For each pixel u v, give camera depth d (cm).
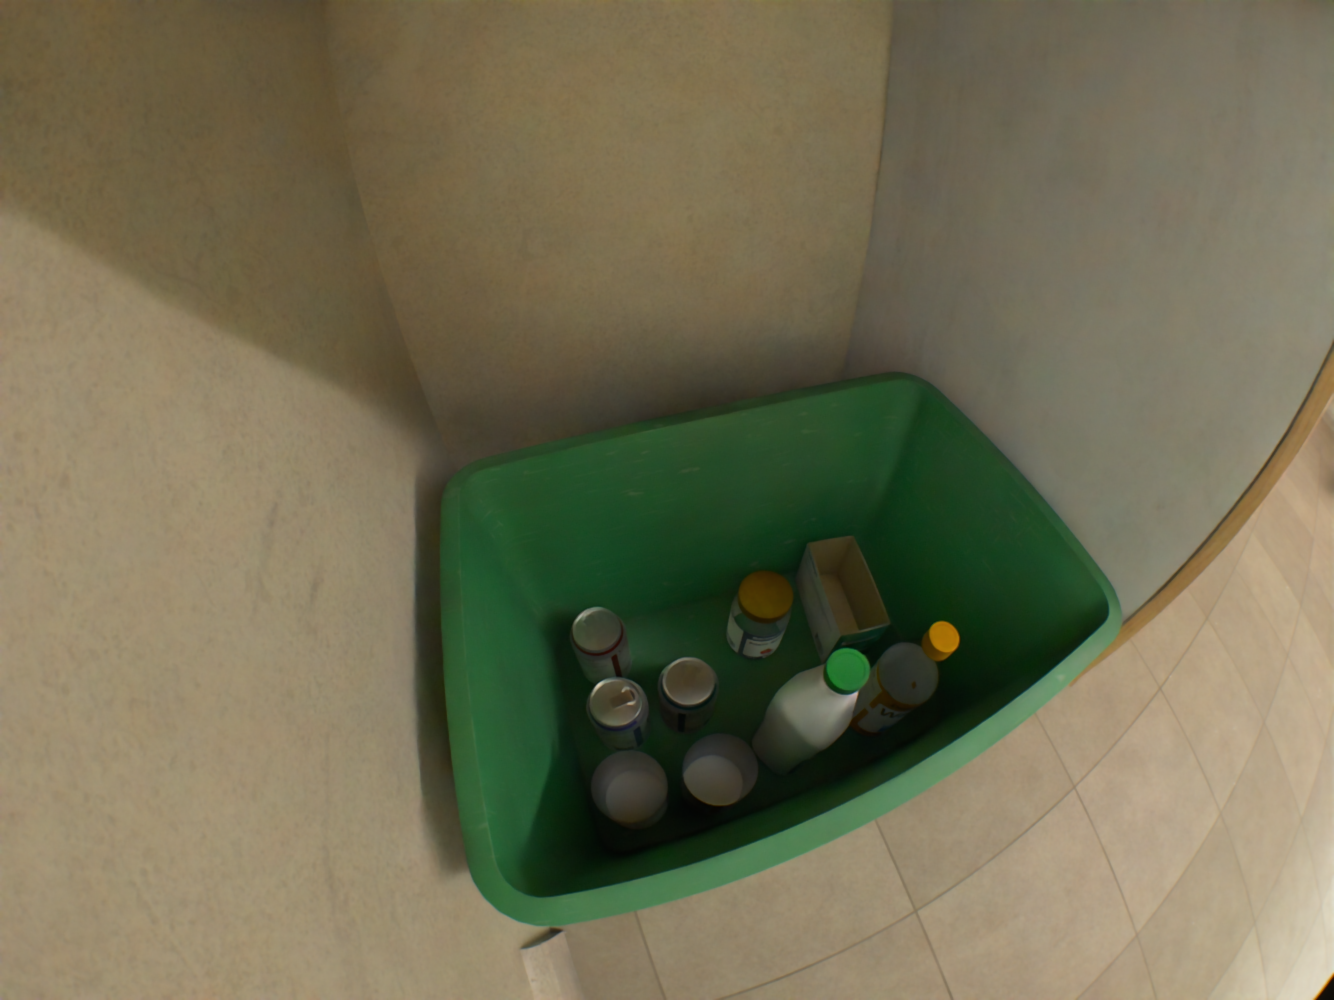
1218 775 28.7
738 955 34.0
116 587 8.5
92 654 6.7
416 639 35.7
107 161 7.0
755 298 61.3
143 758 7.2
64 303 6.5
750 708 55.4
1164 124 14.8
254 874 9.3
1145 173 18.9
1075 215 27.7
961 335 47.6
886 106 44.8
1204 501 21.1
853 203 54.3
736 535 60.3
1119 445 29.8
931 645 37.1
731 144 45.8
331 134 30.0
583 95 38.5
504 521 48.1
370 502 33.6
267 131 19.3
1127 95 16.6
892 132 45.8
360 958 11.6
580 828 40.0
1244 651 40.9
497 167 41.4
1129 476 29.1
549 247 49.3
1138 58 13.5
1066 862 32.3
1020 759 44.7
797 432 52.1
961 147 37.2
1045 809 38.7
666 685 47.5
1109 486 31.6
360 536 30.3
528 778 32.6
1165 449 24.8
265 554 18.3
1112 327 27.9
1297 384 10.7
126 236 9.2
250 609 16.0
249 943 6.9
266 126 19.0
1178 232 18.1
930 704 52.6
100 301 8.3
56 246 5.6
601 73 37.2
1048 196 29.7
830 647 55.7
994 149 33.2
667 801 45.4
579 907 19.1
